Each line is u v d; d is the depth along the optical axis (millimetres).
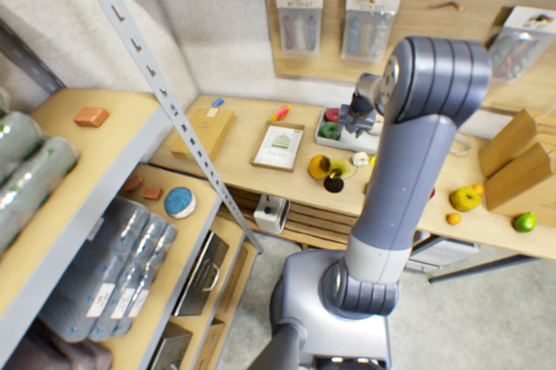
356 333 485
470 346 1030
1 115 232
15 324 226
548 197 495
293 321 511
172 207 642
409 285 1257
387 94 225
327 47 732
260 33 779
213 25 800
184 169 876
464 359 1002
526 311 1068
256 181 806
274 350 204
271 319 1045
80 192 305
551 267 1168
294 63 830
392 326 1149
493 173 681
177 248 634
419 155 224
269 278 1389
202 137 888
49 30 476
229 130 968
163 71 887
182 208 648
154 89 376
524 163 535
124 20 285
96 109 391
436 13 531
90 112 388
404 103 206
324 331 496
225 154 894
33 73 466
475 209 650
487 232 604
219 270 874
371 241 309
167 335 666
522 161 542
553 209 519
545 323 1018
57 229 273
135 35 310
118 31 282
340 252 599
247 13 725
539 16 427
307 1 596
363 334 481
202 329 821
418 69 180
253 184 801
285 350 218
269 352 195
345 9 608
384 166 260
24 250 259
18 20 414
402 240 290
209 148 849
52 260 262
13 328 224
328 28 674
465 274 939
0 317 212
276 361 166
